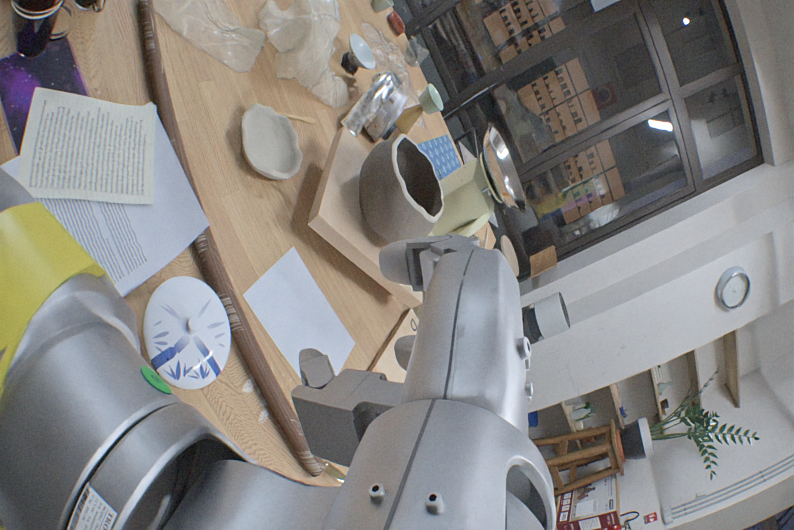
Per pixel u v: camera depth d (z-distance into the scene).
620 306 2.374
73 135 0.190
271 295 0.485
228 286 0.386
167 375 0.247
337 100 0.773
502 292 0.110
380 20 1.224
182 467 0.064
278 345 0.472
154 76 0.303
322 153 0.699
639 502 2.517
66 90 0.174
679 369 2.889
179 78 0.366
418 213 0.590
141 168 0.294
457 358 0.093
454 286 0.114
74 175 0.195
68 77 0.174
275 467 0.398
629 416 3.215
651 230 2.489
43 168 0.151
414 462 0.058
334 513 0.052
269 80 0.577
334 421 0.108
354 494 0.054
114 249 0.248
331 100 0.727
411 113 1.082
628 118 2.432
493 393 0.086
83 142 0.205
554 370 2.708
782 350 2.555
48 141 0.154
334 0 0.816
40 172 0.147
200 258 0.364
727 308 2.105
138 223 0.286
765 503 1.907
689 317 2.283
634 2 2.027
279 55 0.512
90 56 0.205
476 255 0.135
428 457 0.059
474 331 0.098
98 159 0.229
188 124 0.381
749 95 2.047
